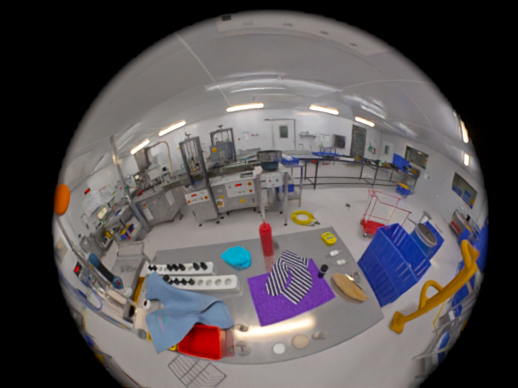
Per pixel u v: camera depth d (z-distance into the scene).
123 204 2.446
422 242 0.673
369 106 1.529
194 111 2.091
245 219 2.193
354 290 0.381
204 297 0.423
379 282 0.824
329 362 0.582
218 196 1.977
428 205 2.439
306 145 4.753
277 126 4.151
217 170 1.944
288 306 0.412
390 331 0.594
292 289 0.460
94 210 1.197
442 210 1.779
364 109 1.889
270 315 0.389
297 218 2.124
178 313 0.350
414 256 0.661
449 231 1.204
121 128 0.634
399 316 0.651
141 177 1.573
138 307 0.320
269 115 3.756
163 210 2.058
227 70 0.715
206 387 0.361
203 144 4.012
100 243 1.392
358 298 0.366
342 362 0.545
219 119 3.533
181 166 4.300
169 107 1.193
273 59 0.574
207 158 4.103
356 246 1.556
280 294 0.452
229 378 0.501
